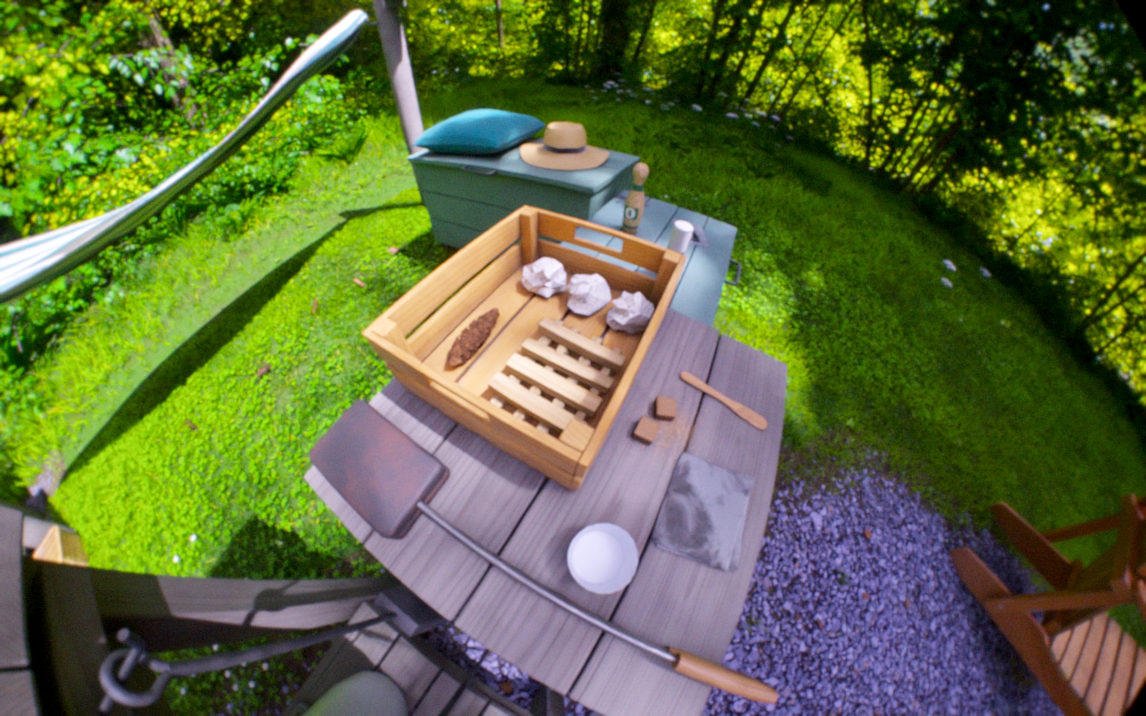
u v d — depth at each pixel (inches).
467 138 36.08
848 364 42.40
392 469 12.07
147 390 34.74
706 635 9.54
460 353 16.09
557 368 16.08
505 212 41.80
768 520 29.49
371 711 10.44
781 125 145.41
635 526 12.53
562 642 9.62
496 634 9.71
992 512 24.03
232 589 8.43
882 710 14.18
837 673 17.93
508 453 14.14
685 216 35.09
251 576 21.81
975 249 100.13
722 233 33.13
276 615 9.73
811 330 47.48
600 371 16.98
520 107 149.63
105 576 3.62
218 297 50.46
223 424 32.57
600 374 15.58
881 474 31.41
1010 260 80.39
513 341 18.13
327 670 13.40
